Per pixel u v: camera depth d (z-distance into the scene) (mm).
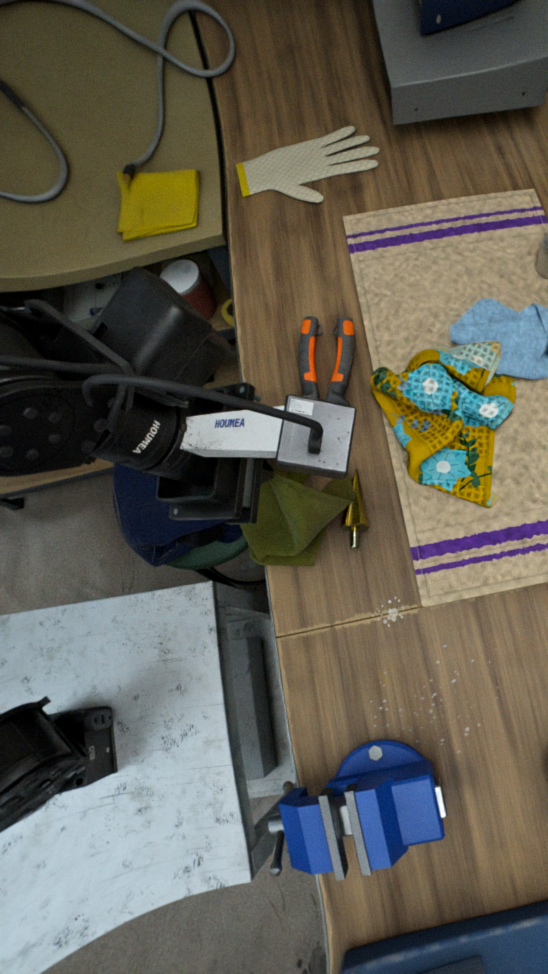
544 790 528
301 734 544
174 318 269
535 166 742
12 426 224
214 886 641
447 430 588
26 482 1385
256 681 1099
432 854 512
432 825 439
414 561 586
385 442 628
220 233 712
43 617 733
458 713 549
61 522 1488
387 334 661
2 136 750
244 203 726
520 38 660
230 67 798
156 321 269
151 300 270
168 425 329
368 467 620
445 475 603
